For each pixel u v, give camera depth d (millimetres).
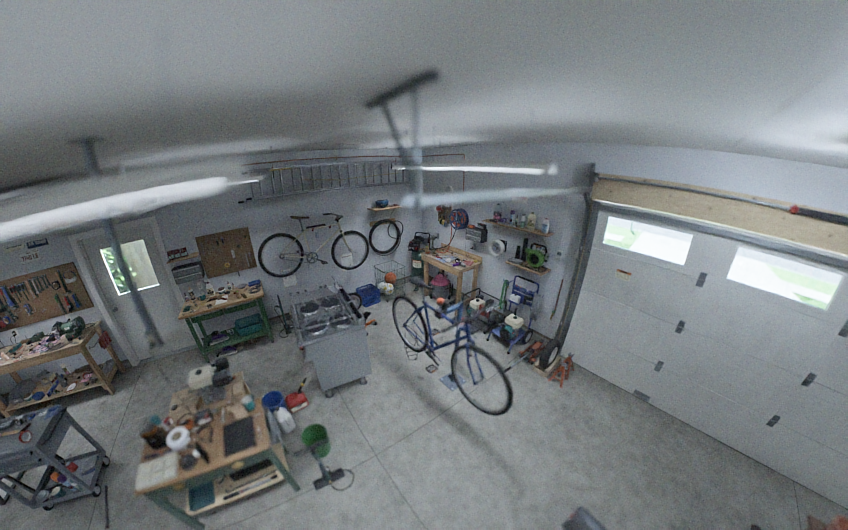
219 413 1445
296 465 1778
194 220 2750
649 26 319
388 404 2480
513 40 509
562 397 2368
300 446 1961
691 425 1628
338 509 1462
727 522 798
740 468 1078
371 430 2176
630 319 2166
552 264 2932
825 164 631
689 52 350
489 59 641
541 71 684
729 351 1358
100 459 1219
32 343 1530
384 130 2094
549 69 657
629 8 290
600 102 895
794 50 179
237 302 2913
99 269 2157
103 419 1714
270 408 2102
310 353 2241
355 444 2025
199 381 1574
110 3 188
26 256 1473
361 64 684
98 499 1017
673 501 1110
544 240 2954
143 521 1025
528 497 1476
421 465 1833
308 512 1414
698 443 1449
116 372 2397
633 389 2186
